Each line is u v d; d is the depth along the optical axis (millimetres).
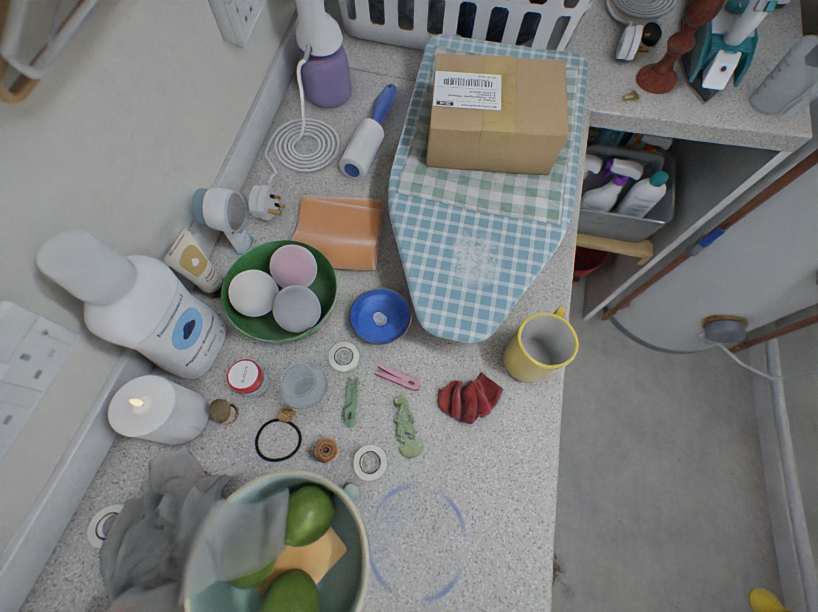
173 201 615
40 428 494
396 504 566
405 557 543
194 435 588
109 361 566
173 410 514
